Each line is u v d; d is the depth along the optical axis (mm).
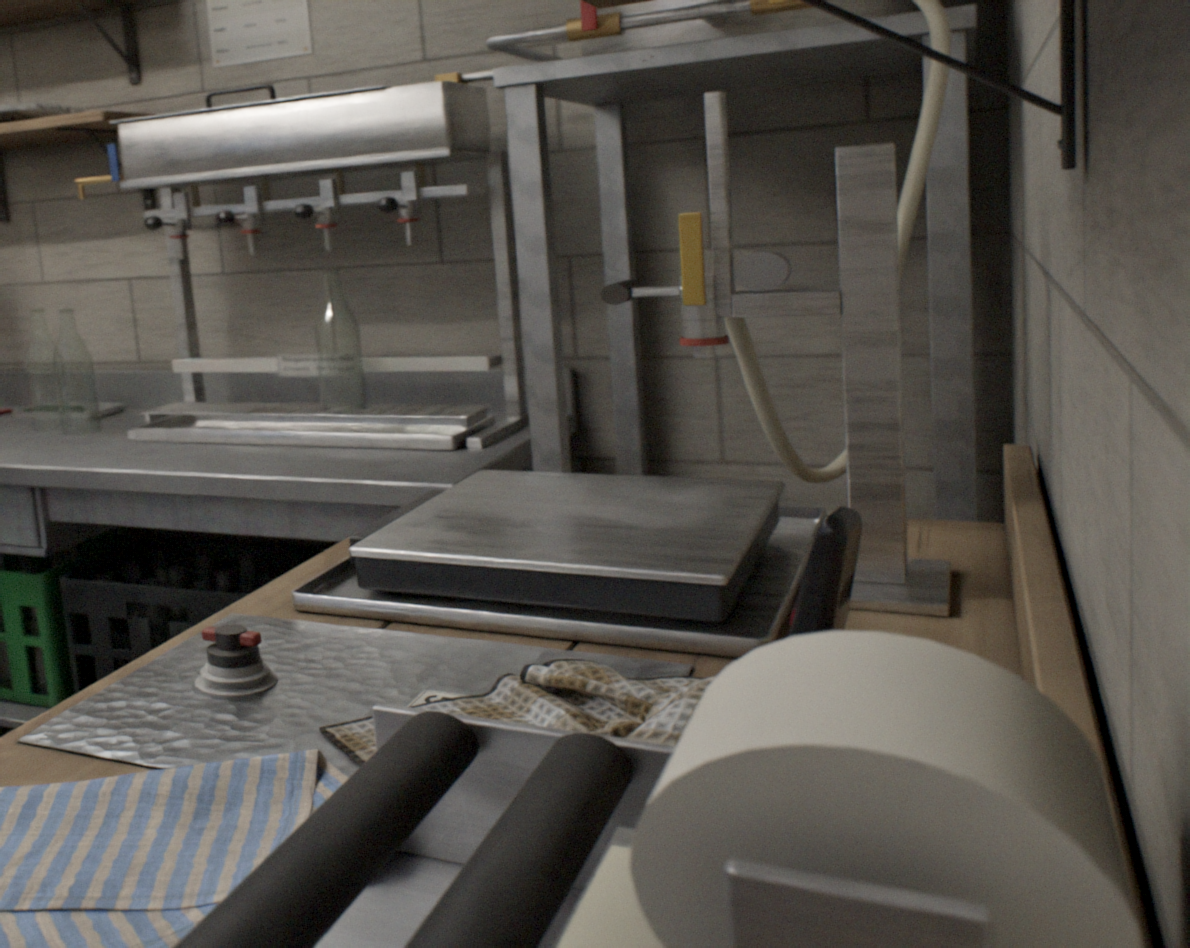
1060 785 346
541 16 2091
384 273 2321
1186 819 378
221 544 2337
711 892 368
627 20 1463
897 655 406
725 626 982
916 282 1882
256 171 2051
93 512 2057
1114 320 537
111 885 650
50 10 2501
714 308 1073
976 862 330
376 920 590
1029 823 322
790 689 391
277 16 2333
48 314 2745
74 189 2647
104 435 2301
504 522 1160
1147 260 434
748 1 1395
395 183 2277
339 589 1157
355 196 2037
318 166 1992
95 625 2149
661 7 1549
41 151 2673
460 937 424
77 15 2562
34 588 2212
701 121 1994
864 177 991
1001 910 329
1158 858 440
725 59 1477
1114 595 561
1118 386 528
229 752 809
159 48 2478
